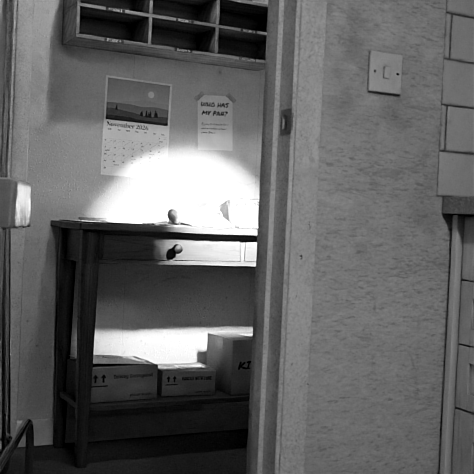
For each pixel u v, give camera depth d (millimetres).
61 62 3080
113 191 3188
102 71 3150
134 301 3244
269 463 1798
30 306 3064
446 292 1968
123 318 3226
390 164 1881
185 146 3313
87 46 3087
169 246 2957
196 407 3380
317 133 1775
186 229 2942
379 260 1878
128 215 3219
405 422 1929
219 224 3018
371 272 1870
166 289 3301
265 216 1820
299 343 1776
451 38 1942
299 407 1782
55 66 3070
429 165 1931
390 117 1876
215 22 3169
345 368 1849
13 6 3010
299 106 1760
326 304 1820
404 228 1906
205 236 3020
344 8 1810
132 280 3237
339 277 1832
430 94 1924
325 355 1824
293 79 1761
